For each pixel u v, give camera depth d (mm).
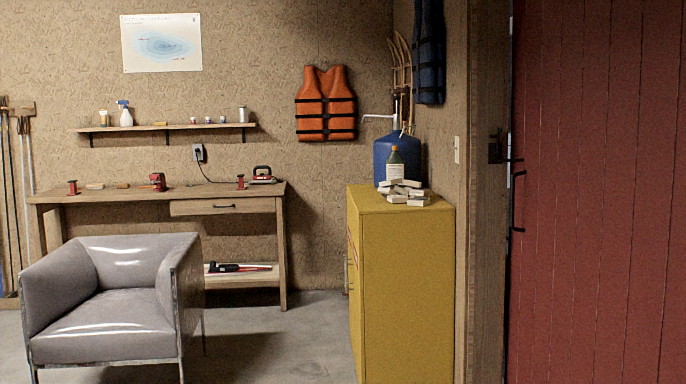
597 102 1507
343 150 4121
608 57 1441
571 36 1643
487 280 2228
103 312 2542
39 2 3840
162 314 2583
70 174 4036
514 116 2140
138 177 4068
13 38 3867
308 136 4007
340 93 3975
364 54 4022
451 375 2521
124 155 4037
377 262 2419
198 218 4139
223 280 3789
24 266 4121
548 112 1829
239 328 3566
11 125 3959
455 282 2456
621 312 1418
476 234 2195
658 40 1224
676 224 1186
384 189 2598
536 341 1989
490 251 2210
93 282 2824
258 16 3940
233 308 3922
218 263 4200
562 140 1732
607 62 1446
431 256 2428
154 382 2876
